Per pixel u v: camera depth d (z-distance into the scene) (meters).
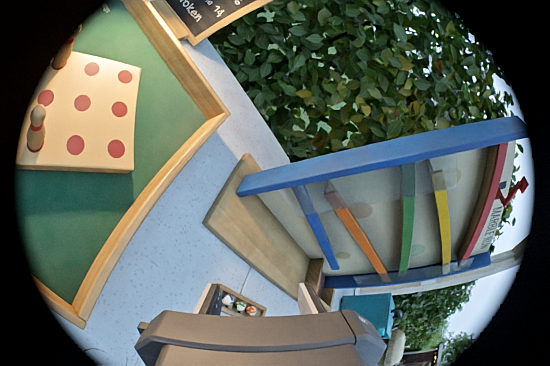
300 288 0.154
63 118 0.169
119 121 0.241
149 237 0.293
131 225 0.217
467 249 0.400
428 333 2.638
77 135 0.188
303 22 0.506
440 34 0.401
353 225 0.435
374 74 0.580
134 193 0.270
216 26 0.371
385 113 0.616
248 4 0.327
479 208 0.332
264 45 0.580
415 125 0.691
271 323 0.090
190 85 0.368
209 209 0.403
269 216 0.525
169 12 0.339
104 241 0.218
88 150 0.201
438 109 0.557
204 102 0.389
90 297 0.149
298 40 0.561
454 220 0.403
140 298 0.250
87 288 0.157
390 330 0.751
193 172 0.391
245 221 0.453
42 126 0.117
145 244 0.284
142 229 0.286
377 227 0.483
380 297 0.777
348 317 0.092
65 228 0.175
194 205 0.378
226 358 0.067
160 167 0.314
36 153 0.138
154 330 0.075
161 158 0.318
